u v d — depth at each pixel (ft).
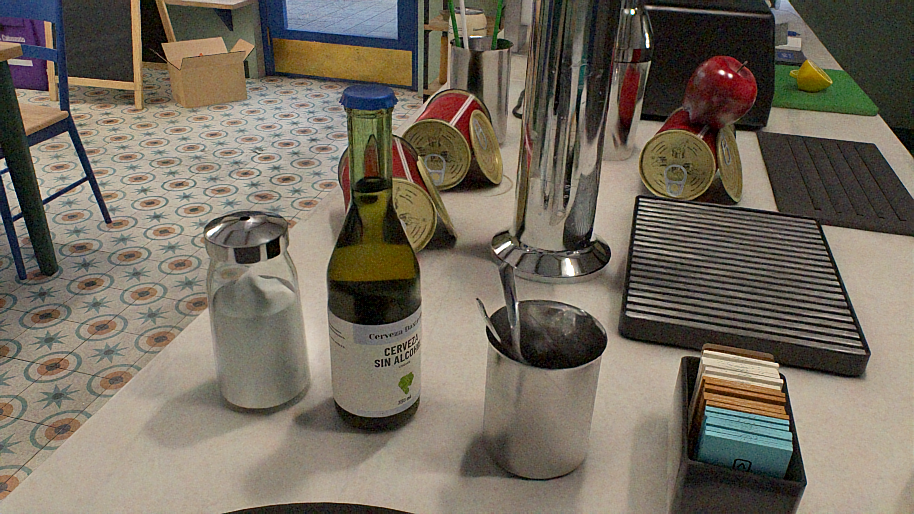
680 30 3.390
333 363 1.582
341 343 1.521
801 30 5.786
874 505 1.481
